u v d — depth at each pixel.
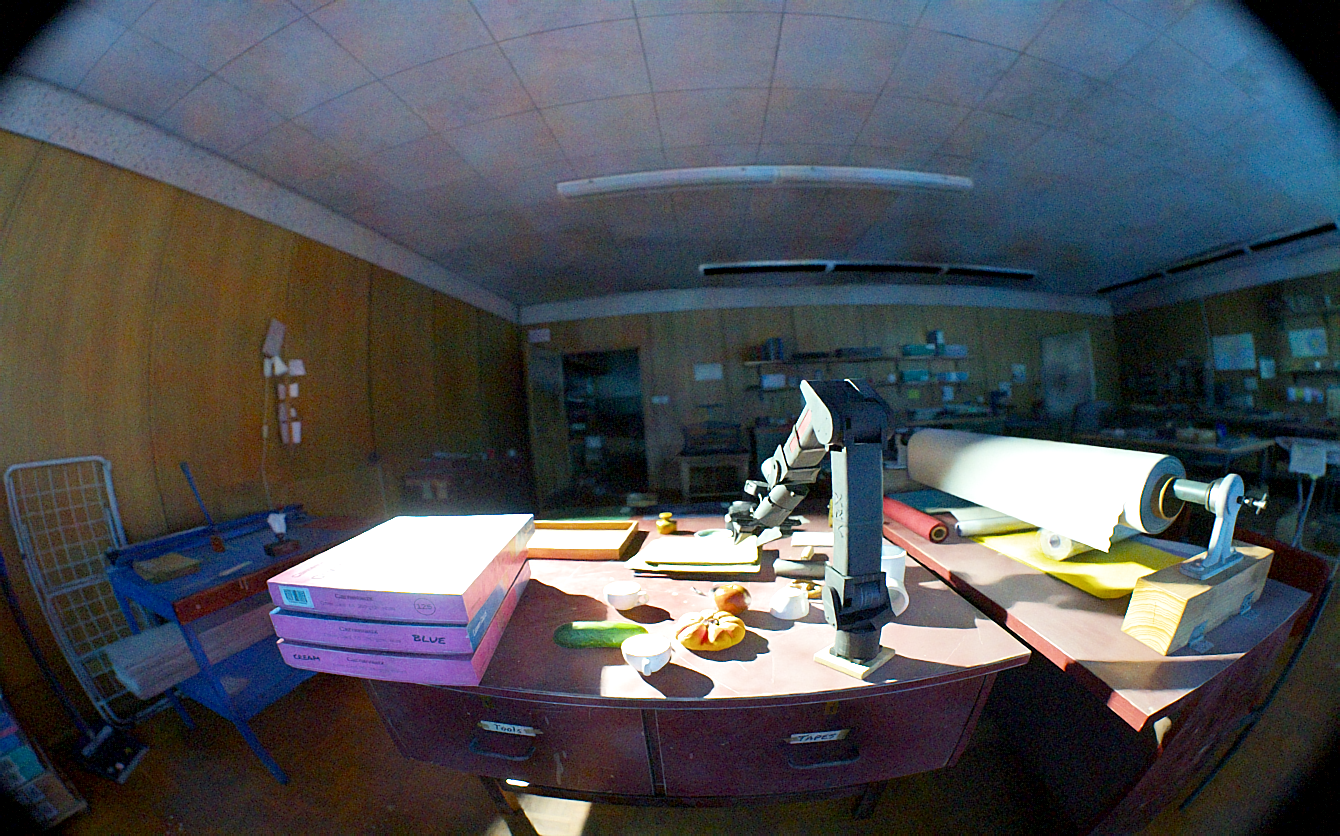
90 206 0.581
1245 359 2.092
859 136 1.742
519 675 0.524
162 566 0.732
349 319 2.372
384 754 0.903
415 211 2.344
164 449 1.147
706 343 5.000
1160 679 0.229
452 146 1.699
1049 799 0.455
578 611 0.746
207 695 0.641
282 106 0.999
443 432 3.490
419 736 0.546
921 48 0.961
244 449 1.595
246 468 1.598
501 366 4.700
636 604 0.745
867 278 4.505
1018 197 2.114
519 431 5.102
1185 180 1.117
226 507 1.440
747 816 0.720
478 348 4.173
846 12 0.842
